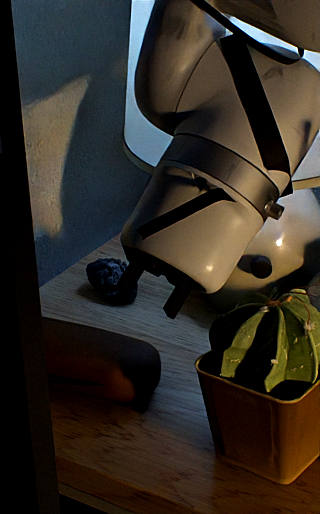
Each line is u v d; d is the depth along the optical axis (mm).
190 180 836
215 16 823
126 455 919
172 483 890
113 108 1246
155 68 851
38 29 1129
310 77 847
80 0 1166
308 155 949
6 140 632
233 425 880
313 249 1046
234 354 861
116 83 1240
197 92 847
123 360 954
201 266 827
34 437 709
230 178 826
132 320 1076
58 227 1219
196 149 833
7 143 633
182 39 837
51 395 987
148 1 947
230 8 823
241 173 828
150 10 947
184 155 835
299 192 1039
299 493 876
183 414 959
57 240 1222
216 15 822
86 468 911
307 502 868
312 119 850
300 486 882
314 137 866
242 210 832
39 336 691
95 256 1174
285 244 1030
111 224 1289
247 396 856
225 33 874
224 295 1057
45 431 716
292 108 838
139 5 961
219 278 834
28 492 728
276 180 843
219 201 832
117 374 948
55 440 938
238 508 865
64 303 1104
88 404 975
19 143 640
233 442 890
